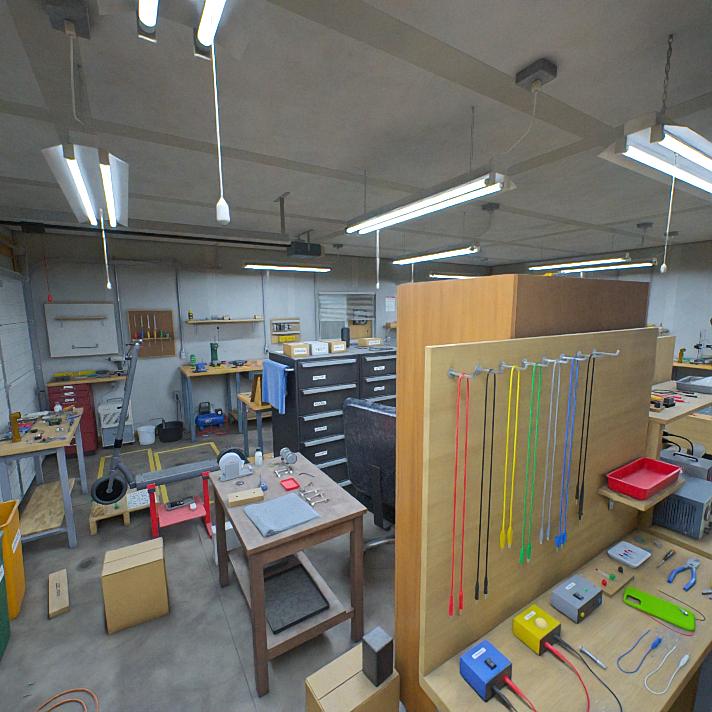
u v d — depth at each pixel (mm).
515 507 974
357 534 1818
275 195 2957
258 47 1278
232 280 5431
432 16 1149
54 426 2877
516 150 2148
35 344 4268
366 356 3012
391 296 6988
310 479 2121
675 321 5639
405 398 1322
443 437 796
